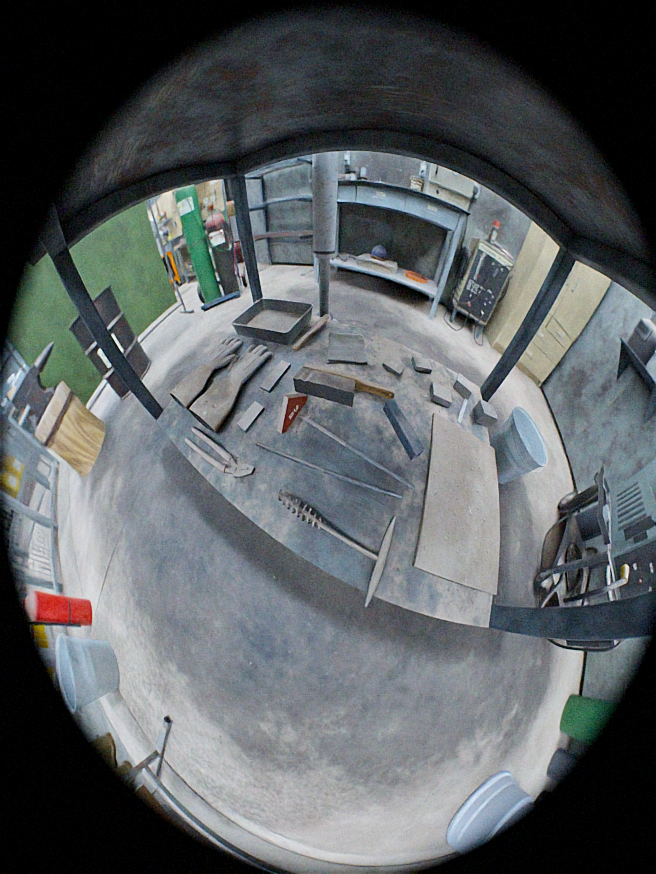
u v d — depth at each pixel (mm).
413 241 1376
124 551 362
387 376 583
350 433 461
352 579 304
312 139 219
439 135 125
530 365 1199
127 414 703
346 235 1597
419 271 1580
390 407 466
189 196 573
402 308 1480
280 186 1267
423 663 360
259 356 555
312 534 339
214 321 1232
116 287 515
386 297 1582
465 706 248
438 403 546
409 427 437
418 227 1247
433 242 1286
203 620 362
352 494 386
